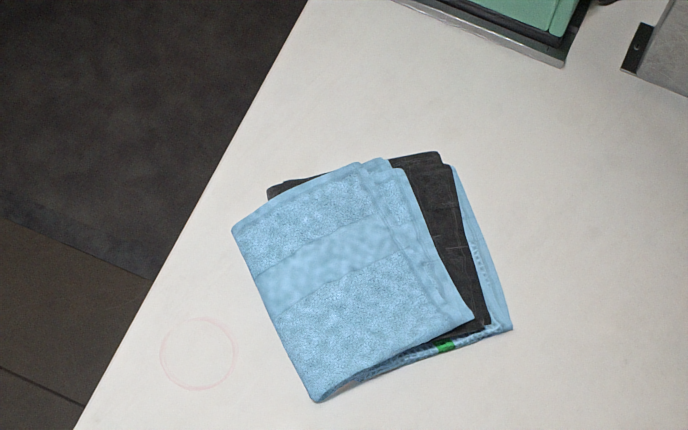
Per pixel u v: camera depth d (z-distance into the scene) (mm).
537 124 1045
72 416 1858
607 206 1021
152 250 1937
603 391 967
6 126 2005
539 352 977
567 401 963
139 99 2026
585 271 1001
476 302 963
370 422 954
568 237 1011
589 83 1060
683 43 998
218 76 2044
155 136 2004
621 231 1013
